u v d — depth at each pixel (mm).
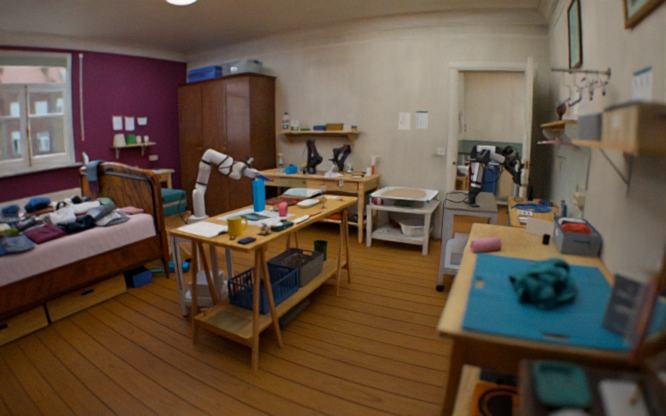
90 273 2288
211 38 4737
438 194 4159
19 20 2631
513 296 1095
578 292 1081
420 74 3998
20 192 3376
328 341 2157
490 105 6949
